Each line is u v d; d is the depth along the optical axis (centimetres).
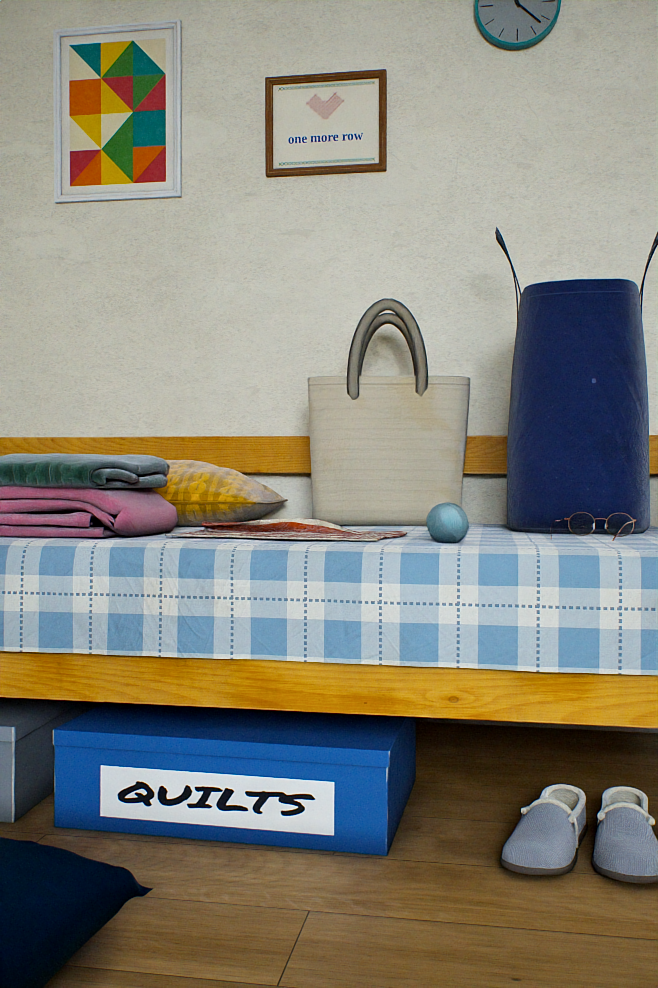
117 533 155.1
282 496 231.1
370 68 226.5
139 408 237.1
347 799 144.0
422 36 224.3
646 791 173.9
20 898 101.3
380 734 151.9
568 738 210.1
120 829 151.7
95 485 147.1
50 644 140.7
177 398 235.4
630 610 126.9
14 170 242.3
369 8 226.4
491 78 221.7
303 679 135.4
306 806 145.3
